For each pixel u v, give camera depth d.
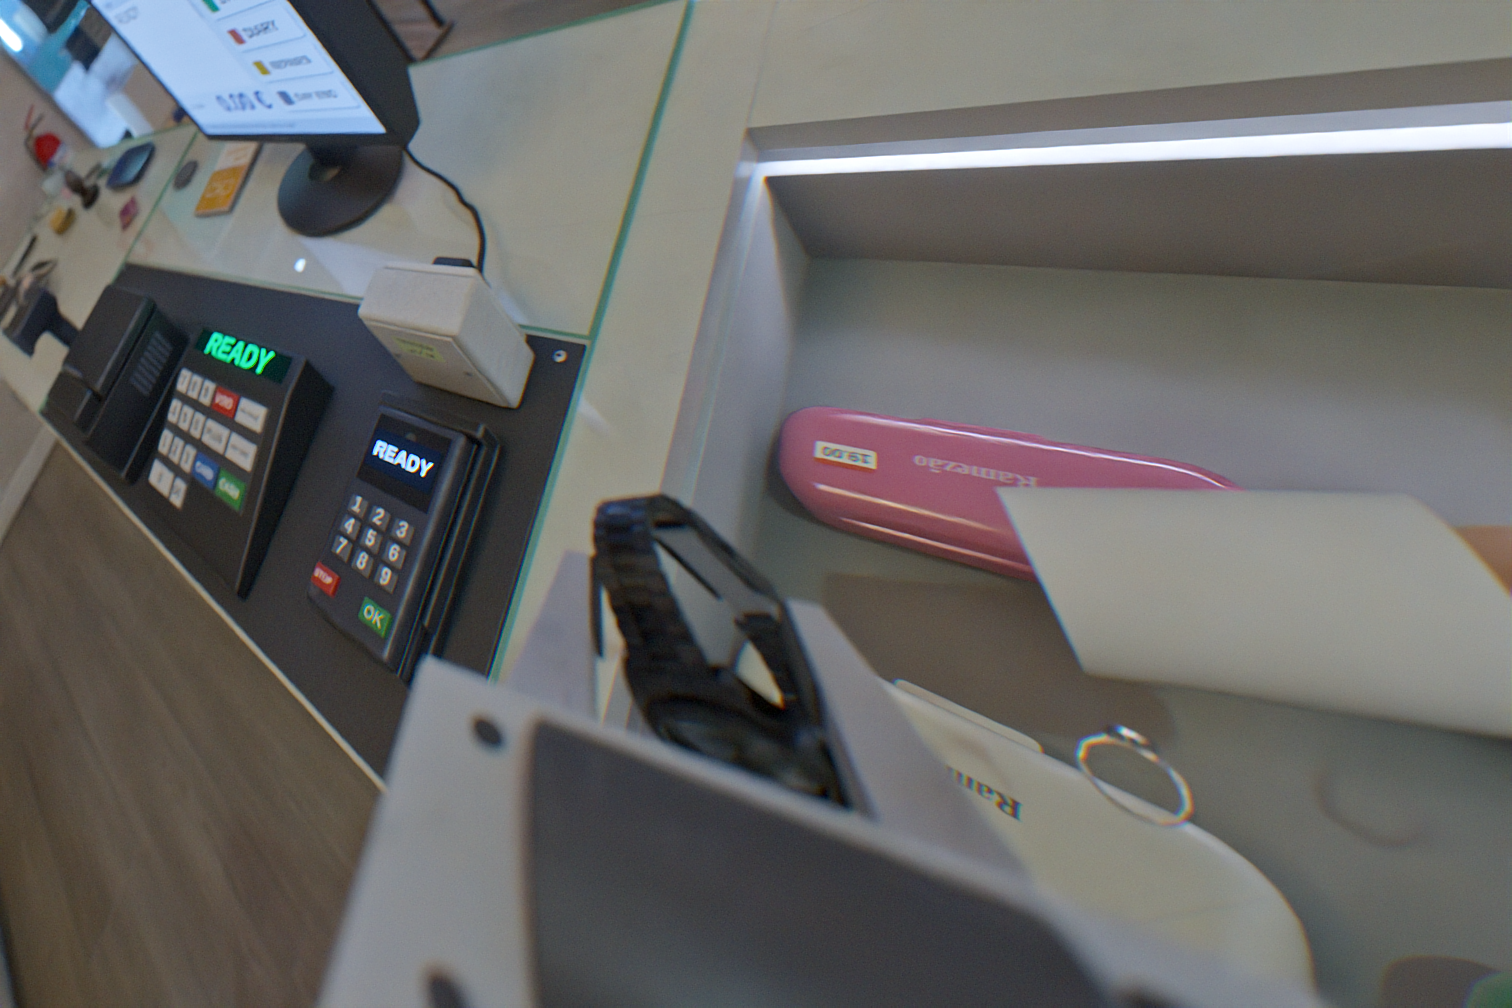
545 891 0.081
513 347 0.460
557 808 0.086
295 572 0.528
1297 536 0.192
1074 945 0.064
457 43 2.266
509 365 0.457
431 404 0.518
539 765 0.091
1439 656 0.172
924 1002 0.063
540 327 0.480
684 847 0.078
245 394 0.637
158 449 0.733
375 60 0.565
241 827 1.298
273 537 0.566
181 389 0.733
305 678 0.469
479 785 0.109
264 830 1.260
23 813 1.780
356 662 0.447
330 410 0.599
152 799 1.492
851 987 0.065
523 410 0.457
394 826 0.105
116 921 1.390
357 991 0.086
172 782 1.477
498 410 0.472
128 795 1.549
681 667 0.161
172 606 1.790
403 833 0.104
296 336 0.697
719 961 0.070
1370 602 0.180
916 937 0.067
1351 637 0.181
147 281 1.077
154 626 1.799
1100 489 0.231
